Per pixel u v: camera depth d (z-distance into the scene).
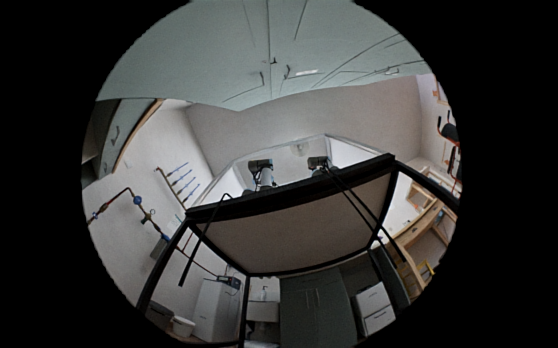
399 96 1.307
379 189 0.455
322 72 0.631
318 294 0.635
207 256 1.322
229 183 1.217
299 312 0.530
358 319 0.312
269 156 2.055
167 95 0.292
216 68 0.305
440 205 0.419
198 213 0.493
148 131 0.886
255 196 0.461
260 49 0.272
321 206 0.487
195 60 0.201
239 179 1.475
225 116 1.748
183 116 1.577
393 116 1.557
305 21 0.137
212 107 1.667
